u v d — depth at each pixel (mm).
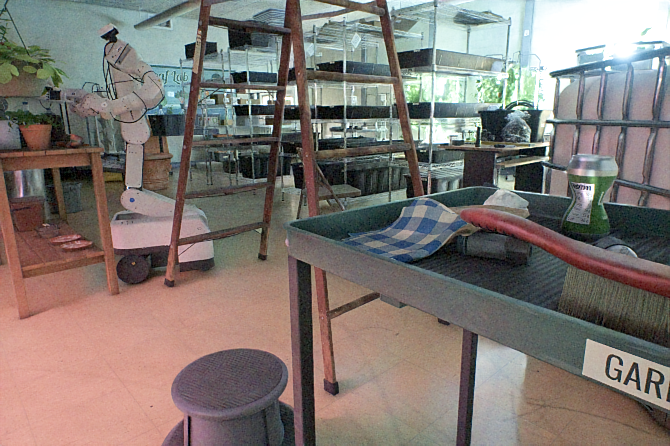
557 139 2117
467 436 999
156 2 7583
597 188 609
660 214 662
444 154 3865
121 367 1789
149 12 8257
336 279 2721
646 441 1348
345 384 1655
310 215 1598
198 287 2623
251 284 2659
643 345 278
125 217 2910
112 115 2335
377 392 1605
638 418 1450
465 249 563
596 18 6306
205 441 1011
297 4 1557
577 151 1947
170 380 1695
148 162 6044
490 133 3531
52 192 4665
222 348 1925
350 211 683
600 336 296
